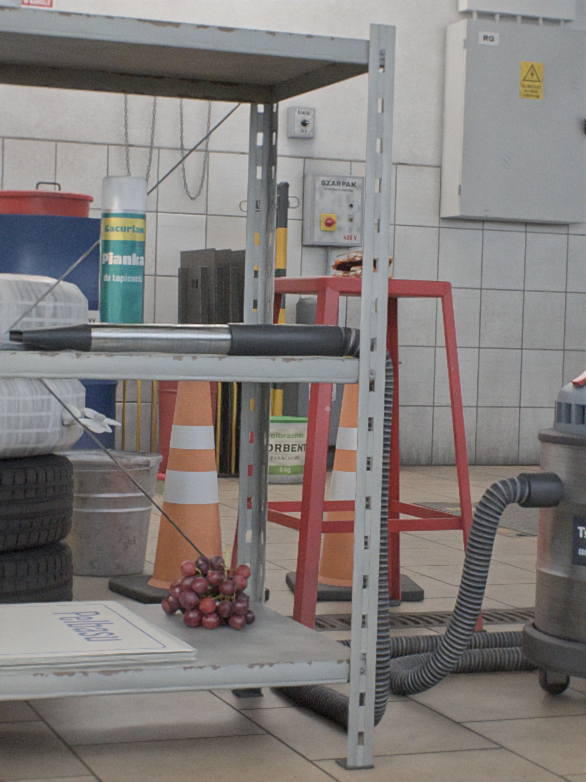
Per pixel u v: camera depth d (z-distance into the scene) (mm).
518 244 7111
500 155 6850
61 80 2435
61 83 2435
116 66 2403
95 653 2082
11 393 2853
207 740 2287
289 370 2109
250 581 2587
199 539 3445
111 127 6479
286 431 6001
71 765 2138
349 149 6826
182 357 2060
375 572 2158
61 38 2177
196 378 2064
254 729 2357
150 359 2046
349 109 6818
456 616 2485
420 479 6351
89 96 6444
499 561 4153
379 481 2154
